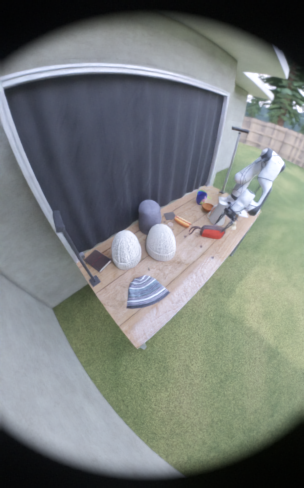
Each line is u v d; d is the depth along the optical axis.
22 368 0.495
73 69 0.334
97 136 0.634
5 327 0.591
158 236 0.875
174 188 1.354
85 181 0.739
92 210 0.883
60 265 1.278
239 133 1.062
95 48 0.445
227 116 1.613
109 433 0.561
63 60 0.415
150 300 0.792
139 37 0.492
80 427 0.456
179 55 0.712
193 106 0.856
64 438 0.321
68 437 0.341
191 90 0.754
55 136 0.503
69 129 0.526
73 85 0.402
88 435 0.436
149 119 0.739
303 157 5.556
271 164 0.757
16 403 0.304
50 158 0.553
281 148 6.308
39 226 0.943
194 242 1.081
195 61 0.812
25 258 0.980
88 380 1.000
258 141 7.146
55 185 0.650
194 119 0.946
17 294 0.952
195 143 1.151
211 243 1.071
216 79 1.075
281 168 0.784
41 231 0.974
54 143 0.518
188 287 0.848
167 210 1.345
